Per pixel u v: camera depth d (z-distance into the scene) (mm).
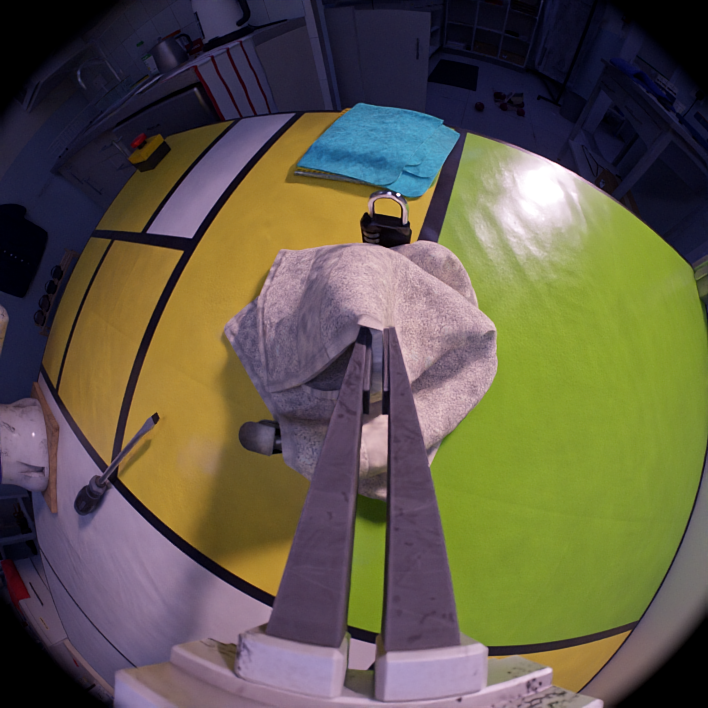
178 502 202
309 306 156
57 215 753
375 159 243
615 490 160
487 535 173
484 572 164
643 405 174
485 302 216
